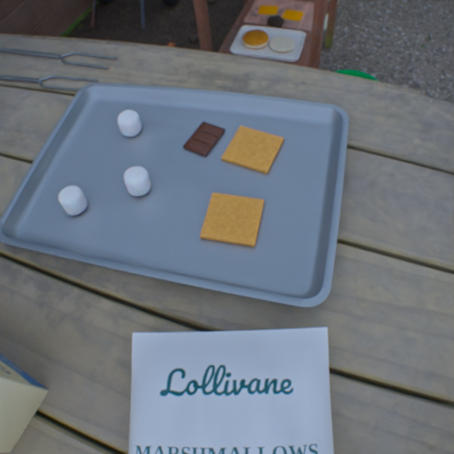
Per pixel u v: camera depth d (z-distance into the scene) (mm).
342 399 351
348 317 391
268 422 285
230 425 288
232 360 331
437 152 488
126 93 565
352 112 533
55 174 513
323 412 303
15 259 468
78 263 445
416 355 365
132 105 569
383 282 406
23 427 350
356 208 454
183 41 1890
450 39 1788
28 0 1748
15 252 459
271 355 335
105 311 413
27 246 433
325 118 518
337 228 415
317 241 432
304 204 459
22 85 634
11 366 364
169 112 554
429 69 1672
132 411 323
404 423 334
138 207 474
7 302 426
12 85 640
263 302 406
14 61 674
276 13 1558
